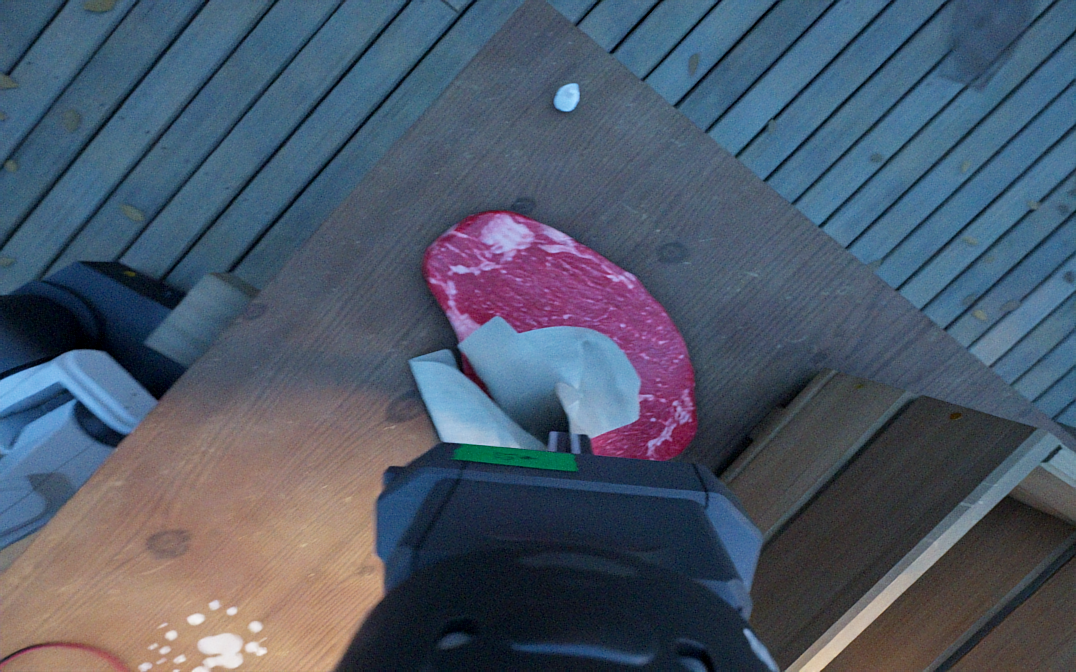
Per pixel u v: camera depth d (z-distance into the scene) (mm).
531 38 345
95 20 965
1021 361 1306
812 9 1073
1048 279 1264
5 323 782
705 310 400
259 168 1054
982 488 247
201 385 378
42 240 1042
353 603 430
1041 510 378
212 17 981
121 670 420
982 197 1199
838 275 403
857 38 1097
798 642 267
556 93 355
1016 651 339
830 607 266
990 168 1185
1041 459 244
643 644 69
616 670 65
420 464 160
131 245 1069
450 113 351
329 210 1077
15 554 1185
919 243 1211
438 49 1027
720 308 400
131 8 973
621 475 157
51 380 784
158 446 385
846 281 405
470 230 354
